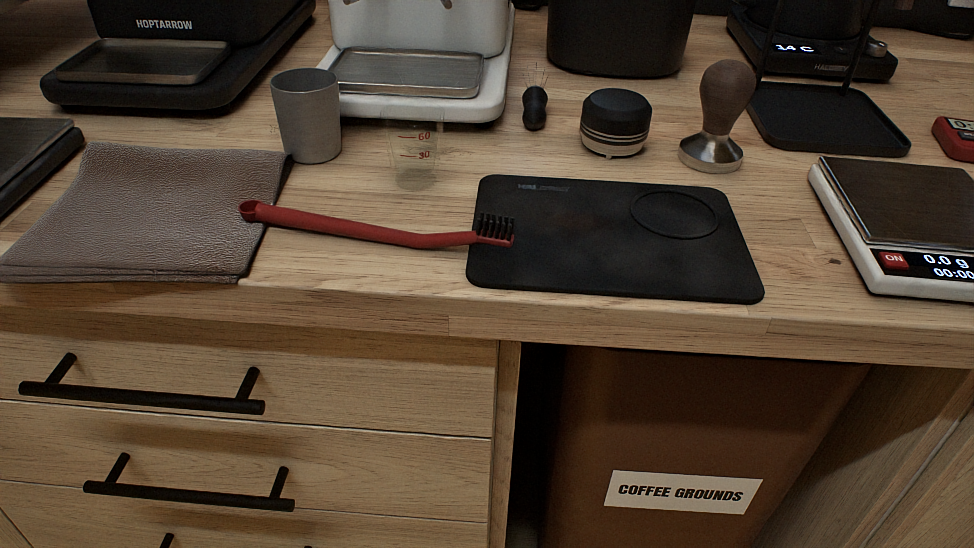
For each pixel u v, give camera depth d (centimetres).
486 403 53.9
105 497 67.9
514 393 55.9
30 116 63.8
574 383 60.5
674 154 60.8
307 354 51.6
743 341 45.0
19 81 70.5
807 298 45.0
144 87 61.6
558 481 72.3
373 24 66.9
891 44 88.6
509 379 54.8
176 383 55.0
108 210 49.8
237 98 67.9
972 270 44.7
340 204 52.5
